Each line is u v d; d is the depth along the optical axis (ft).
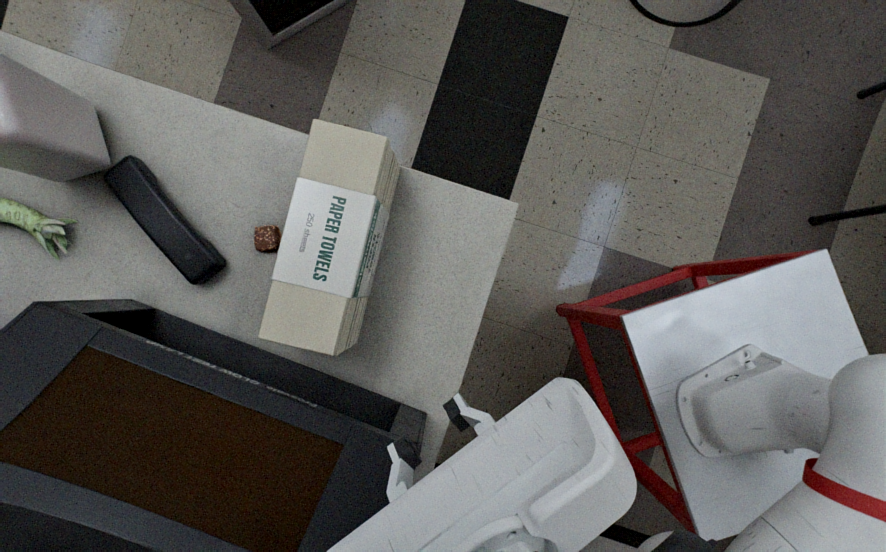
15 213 2.228
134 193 2.197
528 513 0.965
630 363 5.201
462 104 5.306
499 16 5.335
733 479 3.182
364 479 1.637
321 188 1.858
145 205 2.187
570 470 0.997
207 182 2.316
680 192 5.257
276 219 2.308
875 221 5.231
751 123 5.275
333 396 2.243
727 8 5.279
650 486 3.906
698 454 3.188
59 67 2.339
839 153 5.258
